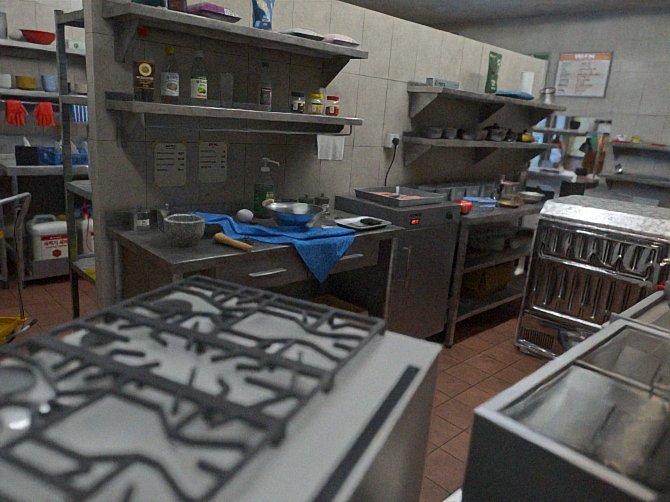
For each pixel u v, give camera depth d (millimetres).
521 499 912
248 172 2542
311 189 2858
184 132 2260
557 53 5502
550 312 3080
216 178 2423
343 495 642
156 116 2157
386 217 2685
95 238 2159
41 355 921
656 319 1674
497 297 3635
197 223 1879
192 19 1902
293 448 724
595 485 812
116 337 951
